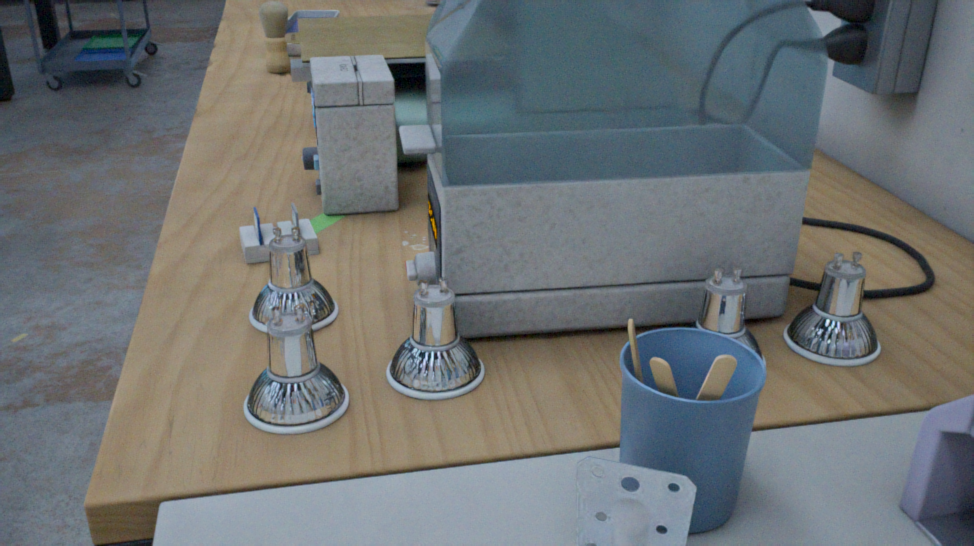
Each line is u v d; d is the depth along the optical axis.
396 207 0.867
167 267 0.758
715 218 0.631
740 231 0.638
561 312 0.646
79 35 5.303
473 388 0.597
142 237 3.040
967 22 0.804
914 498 0.482
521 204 0.606
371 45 1.041
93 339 2.442
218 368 0.619
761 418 0.570
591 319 0.652
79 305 2.613
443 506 0.495
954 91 0.827
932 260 0.778
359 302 0.705
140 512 0.504
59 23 6.223
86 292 2.685
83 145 3.896
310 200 0.894
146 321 0.676
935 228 0.840
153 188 3.445
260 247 0.766
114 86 4.760
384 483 0.512
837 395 0.594
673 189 0.617
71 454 1.999
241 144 1.047
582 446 0.545
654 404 0.446
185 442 0.545
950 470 0.474
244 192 0.912
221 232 0.823
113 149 3.851
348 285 0.731
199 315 0.685
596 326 0.656
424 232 0.826
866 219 0.858
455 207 0.600
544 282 0.634
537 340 0.655
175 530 0.478
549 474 0.520
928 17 0.842
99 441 2.042
